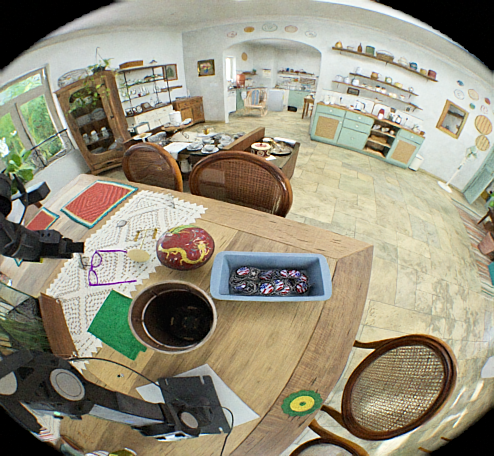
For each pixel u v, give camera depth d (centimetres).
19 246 14.3
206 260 48.1
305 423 23.8
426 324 99.4
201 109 333.0
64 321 35.8
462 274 124.9
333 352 37.4
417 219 175.2
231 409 27.3
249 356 37.8
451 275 125.8
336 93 219.4
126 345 36.9
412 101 159.9
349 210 178.1
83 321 39.4
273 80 463.8
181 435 12.1
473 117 96.3
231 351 38.6
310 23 82.5
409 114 186.4
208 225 63.1
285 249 57.4
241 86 426.1
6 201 12.0
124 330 39.5
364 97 203.4
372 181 218.4
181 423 15.0
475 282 115.8
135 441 14.8
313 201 184.6
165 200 71.2
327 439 22.9
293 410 27.0
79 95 98.4
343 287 49.1
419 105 158.5
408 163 241.4
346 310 44.7
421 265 135.7
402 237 157.0
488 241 125.2
